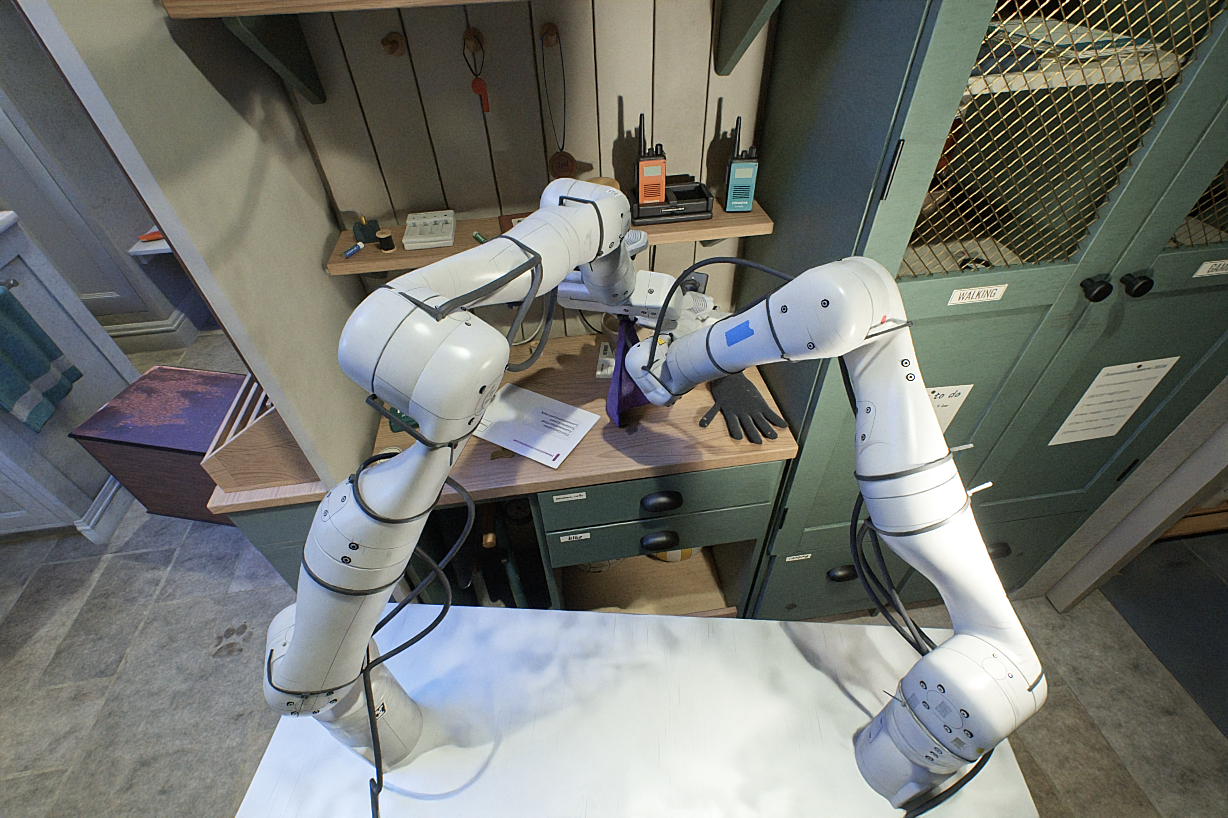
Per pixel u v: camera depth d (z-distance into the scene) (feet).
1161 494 4.370
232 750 4.818
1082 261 2.705
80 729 4.980
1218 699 4.898
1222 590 5.614
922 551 1.802
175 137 2.015
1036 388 3.319
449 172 3.314
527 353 4.125
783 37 2.987
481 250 1.580
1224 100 2.262
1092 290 2.718
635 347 2.651
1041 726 4.775
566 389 3.820
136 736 4.923
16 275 5.791
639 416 3.607
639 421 3.574
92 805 4.565
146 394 6.128
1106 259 2.719
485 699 2.804
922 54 1.980
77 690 5.224
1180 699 4.904
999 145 3.310
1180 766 4.547
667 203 3.286
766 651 2.936
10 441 5.490
